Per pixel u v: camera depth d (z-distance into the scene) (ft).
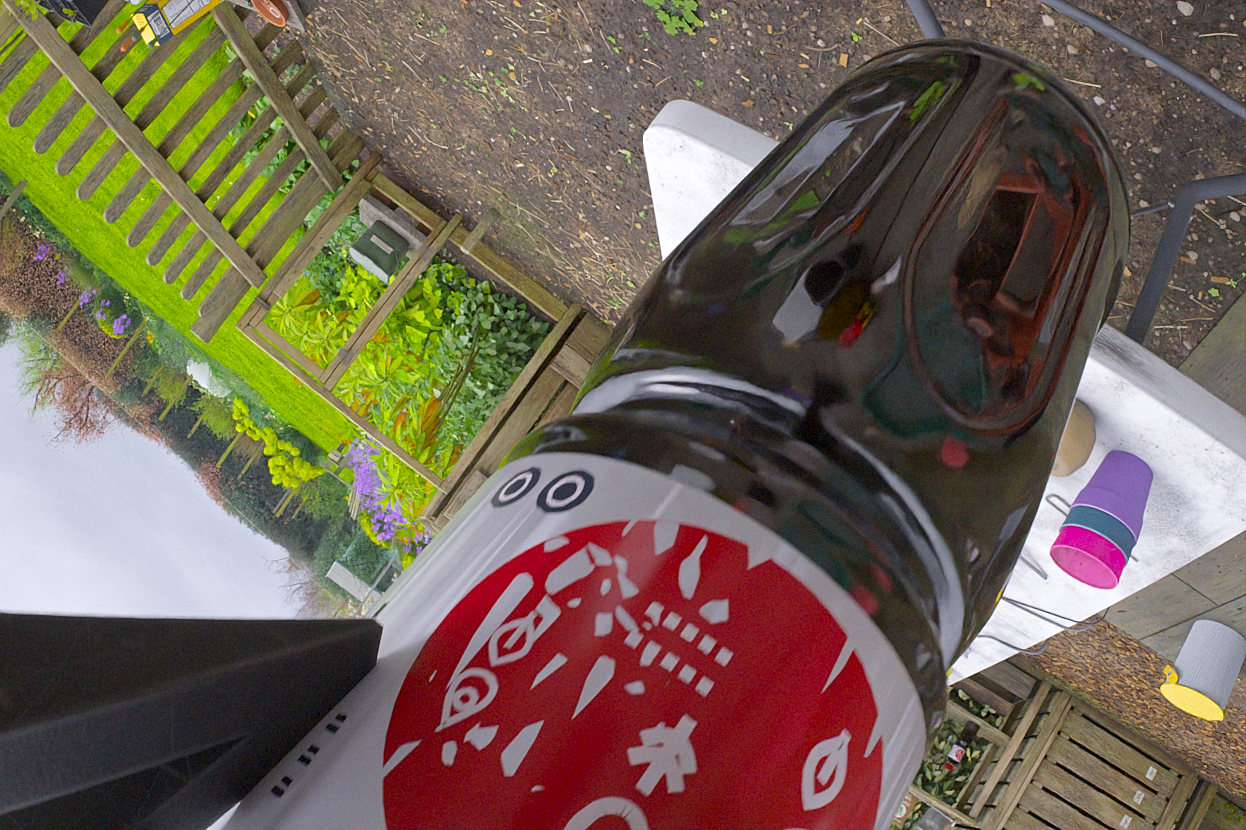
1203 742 12.294
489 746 0.294
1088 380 2.745
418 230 13.360
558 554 0.347
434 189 12.903
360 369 19.043
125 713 0.233
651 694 0.309
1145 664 11.271
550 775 0.288
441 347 14.844
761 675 0.323
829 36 5.716
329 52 10.777
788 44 6.038
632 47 7.183
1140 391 2.601
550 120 9.127
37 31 7.457
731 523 0.353
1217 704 8.501
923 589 0.403
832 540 0.358
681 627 0.325
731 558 0.344
